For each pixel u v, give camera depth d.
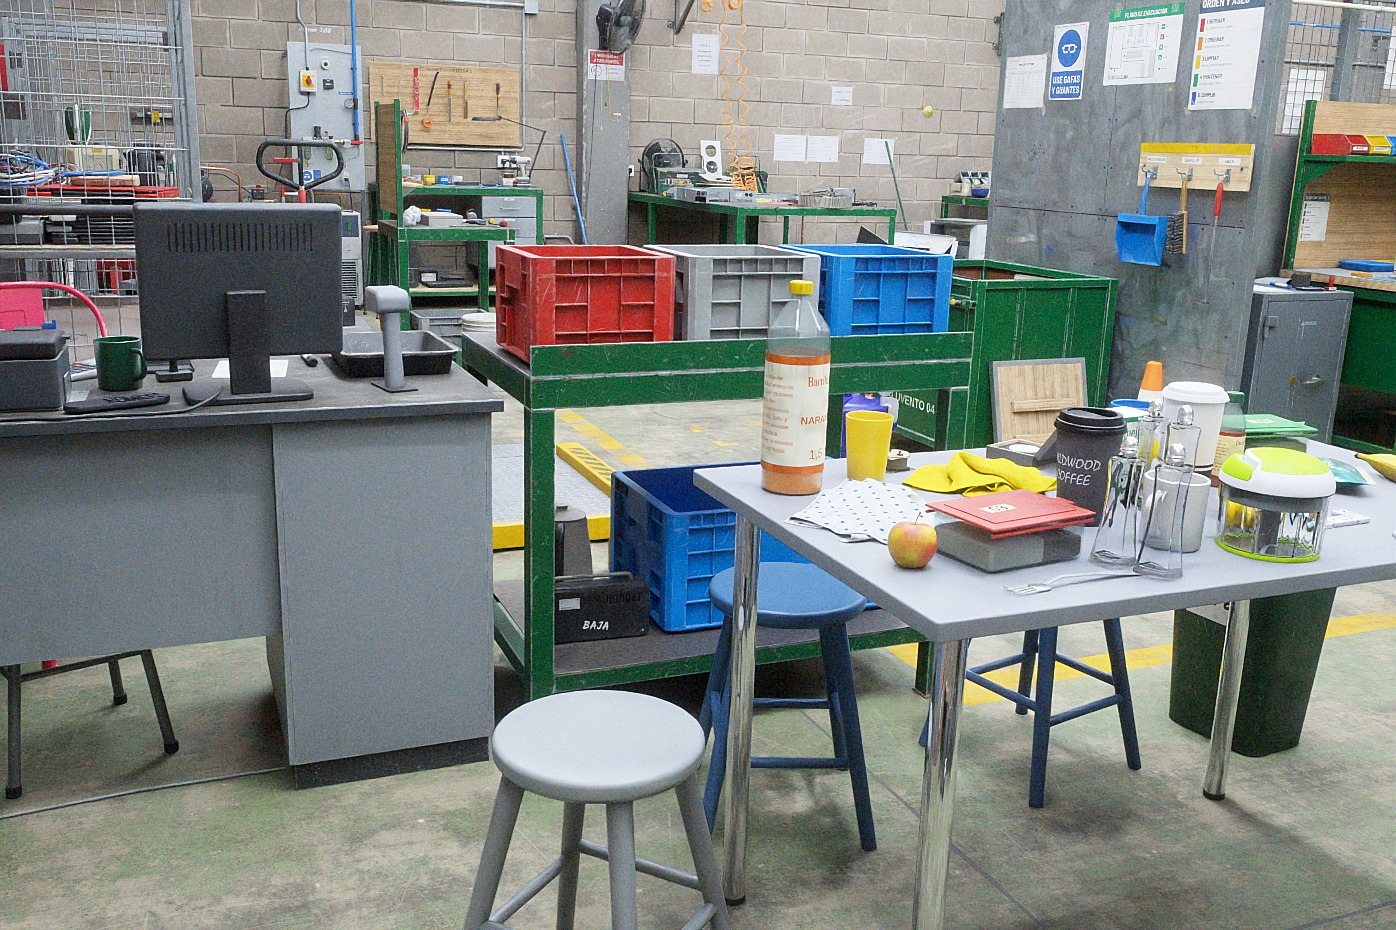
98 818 2.334
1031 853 2.311
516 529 3.910
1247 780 2.610
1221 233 4.531
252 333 2.281
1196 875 2.256
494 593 3.029
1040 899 2.169
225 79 9.077
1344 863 2.310
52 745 2.604
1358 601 3.705
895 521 1.696
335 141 8.990
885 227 11.414
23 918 2.032
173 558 2.276
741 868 2.111
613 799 1.606
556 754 1.677
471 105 9.742
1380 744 2.791
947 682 1.469
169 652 3.086
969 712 2.889
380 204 6.827
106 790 2.433
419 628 2.460
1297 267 5.481
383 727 2.480
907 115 11.235
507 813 1.708
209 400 2.231
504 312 2.682
